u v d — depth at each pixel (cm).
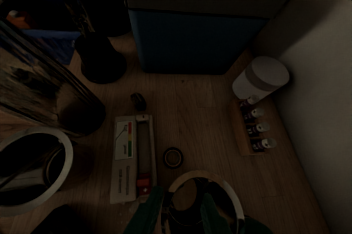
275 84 20.6
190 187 19.1
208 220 8.8
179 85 26.8
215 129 23.5
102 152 20.1
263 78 20.9
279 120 25.6
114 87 25.2
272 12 16.6
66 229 14.3
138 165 19.1
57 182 12.2
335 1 18.0
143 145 20.3
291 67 24.0
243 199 19.2
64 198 17.3
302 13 22.1
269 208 19.1
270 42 28.4
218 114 24.8
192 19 16.9
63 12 69.5
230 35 19.5
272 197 19.7
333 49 18.3
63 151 19.5
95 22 27.2
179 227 16.5
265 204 19.2
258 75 21.1
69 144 13.7
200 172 13.8
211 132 23.2
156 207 9.7
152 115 23.5
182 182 13.2
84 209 17.0
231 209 13.2
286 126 25.1
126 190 16.3
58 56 64.1
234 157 21.7
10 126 100.2
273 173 21.2
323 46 19.4
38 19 70.8
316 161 20.4
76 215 16.7
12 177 10.1
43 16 70.8
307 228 18.5
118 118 20.1
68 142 13.8
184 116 24.0
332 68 18.4
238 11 16.3
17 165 14.7
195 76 28.2
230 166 21.0
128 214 17.2
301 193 20.3
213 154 21.6
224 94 27.0
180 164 19.8
